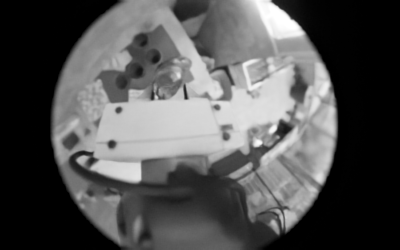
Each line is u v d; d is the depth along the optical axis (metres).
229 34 0.499
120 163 1.658
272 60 0.748
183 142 0.055
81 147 0.613
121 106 0.055
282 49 0.255
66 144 0.484
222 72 1.083
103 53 0.301
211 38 0.722
